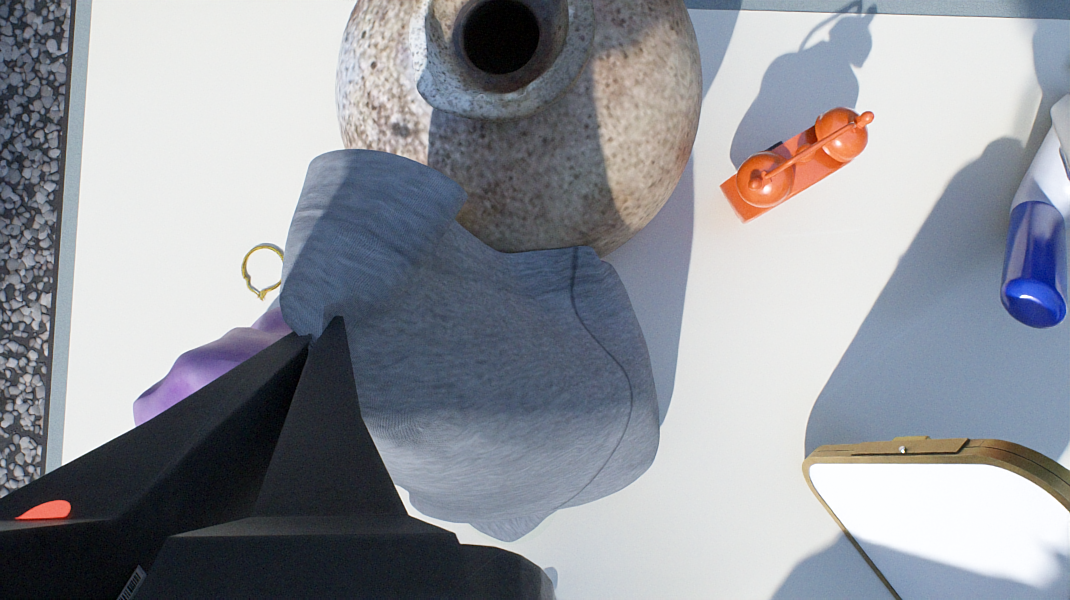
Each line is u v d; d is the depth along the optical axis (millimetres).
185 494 83
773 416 349
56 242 382
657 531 353
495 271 228
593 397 234
